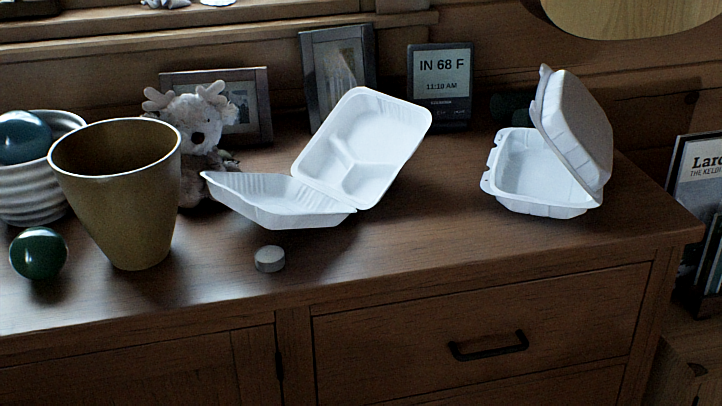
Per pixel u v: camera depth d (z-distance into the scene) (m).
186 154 0.963
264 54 1.170
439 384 1.001
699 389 1.213
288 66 1.191
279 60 1.181
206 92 0.963
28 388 0.839
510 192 1.009
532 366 1.026
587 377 1.069
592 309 0.992
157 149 0.885
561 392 1.074
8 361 0.812
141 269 0.867
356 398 0.977
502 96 1.185
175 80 1.098
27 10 1.095
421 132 1.016
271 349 0.894
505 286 0.930
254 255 0.865
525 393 1.055
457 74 1.151
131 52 1.105
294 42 1.171
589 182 0.905
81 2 1.144
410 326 0.928
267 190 0.995
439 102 1.168
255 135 1.142
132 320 0.799
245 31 1.126
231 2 1.149
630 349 1.059
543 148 1.114
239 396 0.935
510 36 1.275
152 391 0.896
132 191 0.773
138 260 0.851
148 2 1.129
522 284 0.935
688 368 1.178
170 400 0.911
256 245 0.910
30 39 1.092
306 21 1.152
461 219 0.953
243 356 0.889
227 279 0.850
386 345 0.936
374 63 1.167
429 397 1.011
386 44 1.208
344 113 1.073
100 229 0.806
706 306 1.264
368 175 1.013
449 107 1.173
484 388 1.029
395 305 0.903
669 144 1.493
